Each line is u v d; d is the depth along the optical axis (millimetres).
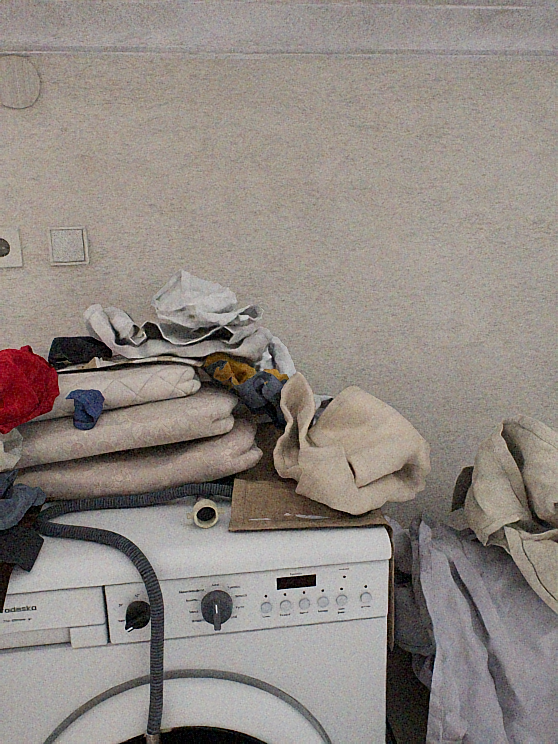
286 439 876
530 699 775
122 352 938
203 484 830
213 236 1210
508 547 849
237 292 1242
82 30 1074
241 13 1070
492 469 882
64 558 700
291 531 749
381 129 1205
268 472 899
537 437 846
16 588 679
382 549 727
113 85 1126
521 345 1347
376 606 751
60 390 873
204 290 1024
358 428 828
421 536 897
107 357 1038
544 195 1277
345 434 834
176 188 1181
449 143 1228
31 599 691
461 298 1305
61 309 1205
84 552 711
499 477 885
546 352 1359
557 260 1313
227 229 1211
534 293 1323
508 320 1330
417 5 1084
